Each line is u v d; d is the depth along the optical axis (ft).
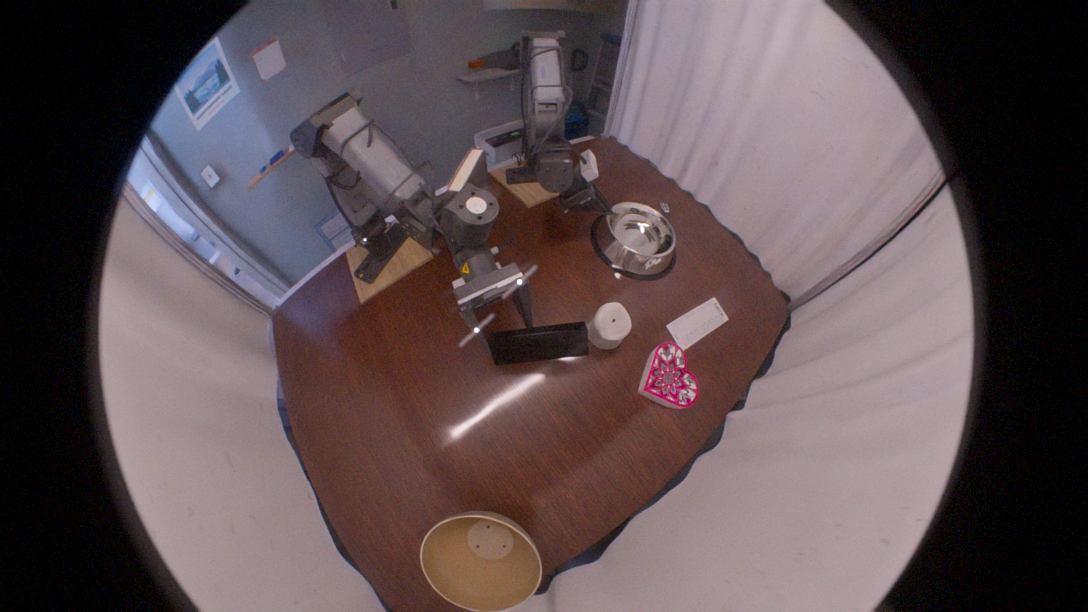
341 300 1.809
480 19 2.271
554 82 1.104
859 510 0.221
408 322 1.748
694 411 1.551
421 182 1.066
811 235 1.390
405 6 1.453
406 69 2.554
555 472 1.420
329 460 1.352
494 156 4.336
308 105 1.973
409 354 1.663
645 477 1.401
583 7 2.082
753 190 1.703
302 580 0.624
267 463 0.991
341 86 2.110
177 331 0.540
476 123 4.385
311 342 1.667
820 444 0.618
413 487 1.347
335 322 1.736
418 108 3.370
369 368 1.616
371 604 0.880
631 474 1.411
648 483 1.385
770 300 1.909
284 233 3.347
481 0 1.893
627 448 1.472
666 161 2.330
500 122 4.677
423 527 1.251
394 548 1.169
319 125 0.609
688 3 0.725
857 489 0.278
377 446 1.426
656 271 1.888
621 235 2.005
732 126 1.448
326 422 1.451
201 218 1.526
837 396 0.640
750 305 1.875
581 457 1.454
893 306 0.493
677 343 1.727
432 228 1.071
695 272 1.968
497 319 1.768
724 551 0.593
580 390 1.605
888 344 0.443
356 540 1.152
